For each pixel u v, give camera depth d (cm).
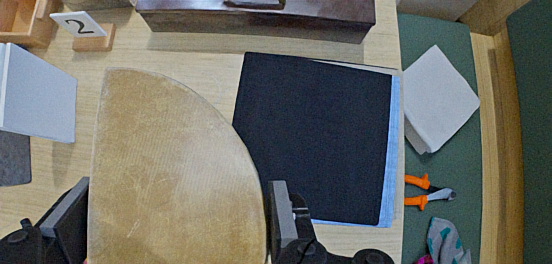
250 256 10.2
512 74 69.4
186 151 11.1
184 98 11.9
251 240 10.4
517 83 60.8
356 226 33.8
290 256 7.9
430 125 58.2
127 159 10.7
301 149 34.5
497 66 75.6
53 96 29.5
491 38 77.0
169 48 36.0
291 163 34.2
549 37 51.1
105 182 10.3
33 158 32.7
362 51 37.4
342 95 35.8
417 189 62.6
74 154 33.2
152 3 30.5
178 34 36.4
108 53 35.5
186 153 11.1
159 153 11.0
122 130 11.1
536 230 52.2
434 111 58.9
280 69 35.9
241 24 34.0
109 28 34.8
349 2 31.7
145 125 11.3
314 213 33.4
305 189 33.8
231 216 10.5
